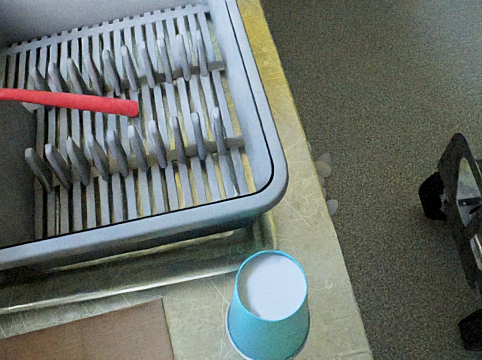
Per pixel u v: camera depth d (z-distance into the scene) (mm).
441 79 1827
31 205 543
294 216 541
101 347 470
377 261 1461
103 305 496
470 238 1147
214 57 653
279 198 452
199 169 563
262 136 485
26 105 629
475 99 1771
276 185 452
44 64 667
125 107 584
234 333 450
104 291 500
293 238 528
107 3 684
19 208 514
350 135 1704
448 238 1488
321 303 489
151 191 569
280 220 539
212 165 565
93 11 688
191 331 480
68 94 554
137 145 529
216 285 504
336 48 1926
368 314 1379
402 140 1686
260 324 379
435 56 1891
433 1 2066
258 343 418
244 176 555
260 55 670
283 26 2002
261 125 495
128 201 546
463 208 1281
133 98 624
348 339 469
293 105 622
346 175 1621
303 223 536
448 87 1805
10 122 543
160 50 589
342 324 477
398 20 2004
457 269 1434
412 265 1449
